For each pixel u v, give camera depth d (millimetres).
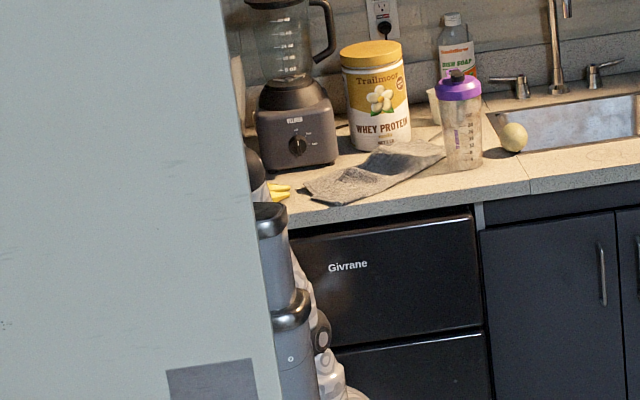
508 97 3495
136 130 1440
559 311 3114
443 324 3055
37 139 1438
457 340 3070
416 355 3076
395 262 3001
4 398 1532
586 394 3187
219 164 1458
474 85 3005
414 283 3019
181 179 1461
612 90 3438
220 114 1440
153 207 1469
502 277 3080
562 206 3053
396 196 2976
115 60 1415
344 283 3011
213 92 1432
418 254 2997
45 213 1464
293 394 2396
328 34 3180
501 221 3058
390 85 3202
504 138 3097
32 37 1402
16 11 1393
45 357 1519
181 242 1484
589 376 3172
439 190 2975
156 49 1414
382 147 3148
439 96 3016
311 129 3160
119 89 1425
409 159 3107
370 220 3035
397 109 3228
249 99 3522
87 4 1395
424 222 2978
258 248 1492
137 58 1416
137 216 1471
